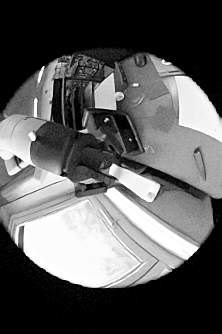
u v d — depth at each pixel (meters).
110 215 0.367
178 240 0.062
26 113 0.663
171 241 0.085
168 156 0.209
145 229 0.205
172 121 0.142
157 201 0.251
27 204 0.270
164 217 0.173
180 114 0.104
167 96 0.102
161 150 0.228
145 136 0.268
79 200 0.485
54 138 0.053
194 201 0.155
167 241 0.100
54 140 0.053
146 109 0.201
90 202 0.471
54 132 0.053
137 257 0.118
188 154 0.135
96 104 0.453
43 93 1.214
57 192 0.455
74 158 0.088
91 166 0.100
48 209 0.354
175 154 0.181
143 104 0.197
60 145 0.056
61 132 0.058
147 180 0.079
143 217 0.202
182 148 0.150
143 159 0.323
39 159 0.050
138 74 0.105
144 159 0.318
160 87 0.093
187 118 0.090
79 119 0.864
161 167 0.251
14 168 0.118
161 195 0.266
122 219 0.323
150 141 0.257
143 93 0.164
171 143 0.182
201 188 0.096
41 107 1.675
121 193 0.293
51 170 0.064
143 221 0.205
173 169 0.203
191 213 0.119
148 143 0.269
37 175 0.079
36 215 0.267
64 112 0.546
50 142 0.051
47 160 0.054
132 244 0.187
